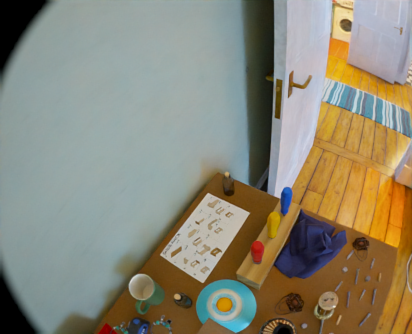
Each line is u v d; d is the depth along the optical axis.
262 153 1.421
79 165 0.402
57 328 0.385
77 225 0.435
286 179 1.480
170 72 0.539
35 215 0.320
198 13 0.517
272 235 0.608
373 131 2.132
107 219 0.522
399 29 2.133
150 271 0.661
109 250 0.555
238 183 0.868
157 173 0.648
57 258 0.389
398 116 2.309
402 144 1.992
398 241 1.348
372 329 0.471
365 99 2.534
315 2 0.775
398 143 2.004
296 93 0.948
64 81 0.301
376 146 1.987
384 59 2.733
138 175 0.580
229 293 0.567
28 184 0.293
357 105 2.439
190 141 0.735
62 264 0.406
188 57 0.570
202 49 0.603
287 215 0.689
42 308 0.339
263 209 0.790
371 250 0.646
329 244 0.651
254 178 1.458
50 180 0.342
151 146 0.587
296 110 1.114
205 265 0.672
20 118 0.242
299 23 0.734
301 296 0.586
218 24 0.608
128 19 0.357
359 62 3.110
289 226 0.664
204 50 0.612
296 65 0.818
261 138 1.309
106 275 0.564
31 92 0.246
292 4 0.578
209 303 0.552
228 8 0.608
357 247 0.656
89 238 0.478
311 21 0.846
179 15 0.467
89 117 0.387
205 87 0.693
